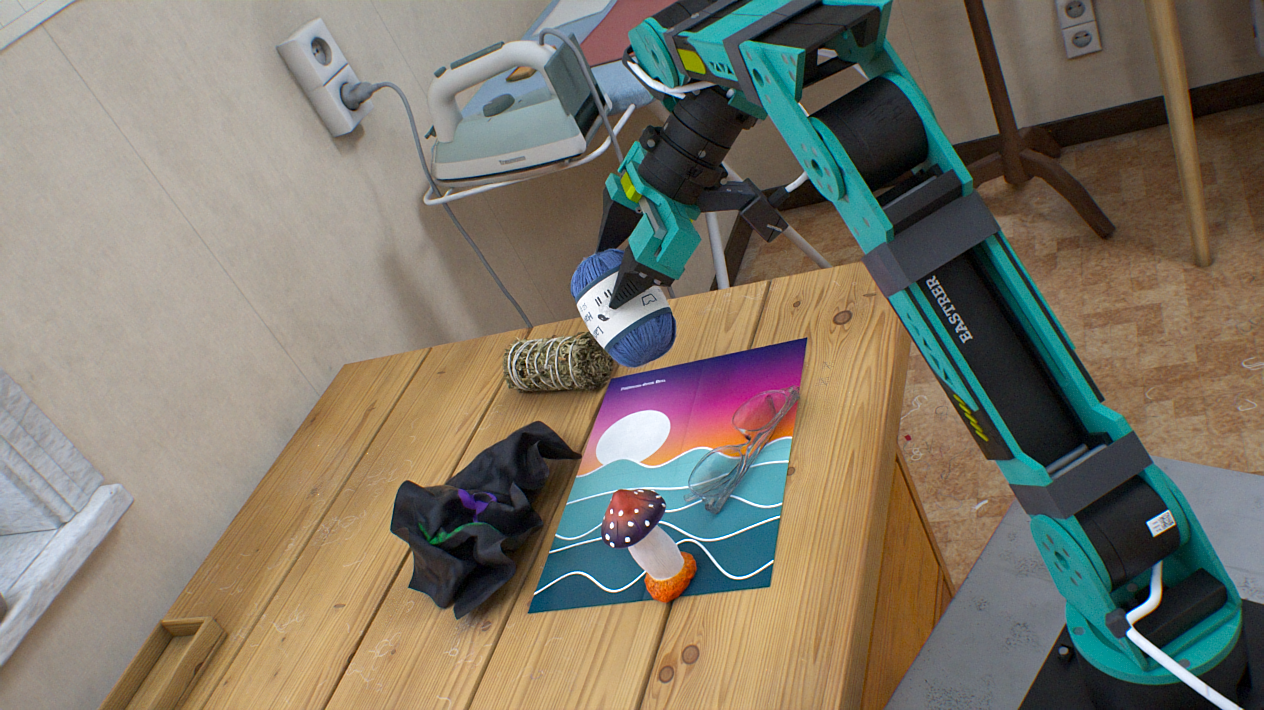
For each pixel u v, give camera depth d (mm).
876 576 786
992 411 597
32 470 1021
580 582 878
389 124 1593
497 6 1908
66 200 1108
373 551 1039
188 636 1049
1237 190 2113
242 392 1274
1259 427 1650
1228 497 744
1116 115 2414
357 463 1187
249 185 1334
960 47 2428
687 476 926
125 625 1092
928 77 2496
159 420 1167
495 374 1209
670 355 1087
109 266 1141
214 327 1253
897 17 2425
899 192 639
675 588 813
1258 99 2300
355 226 1494
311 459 1236
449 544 921
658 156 865
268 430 1301
